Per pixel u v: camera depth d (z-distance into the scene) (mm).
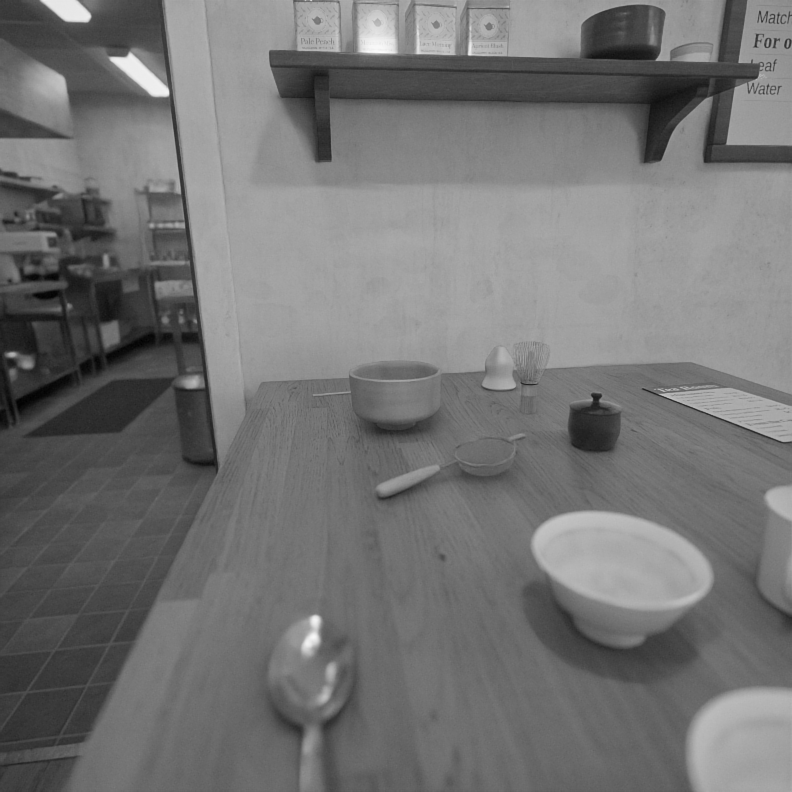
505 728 272
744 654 318
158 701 292
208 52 829
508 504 504
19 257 4472
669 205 1005
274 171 900
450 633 339
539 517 479
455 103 907
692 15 917
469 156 934
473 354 1037
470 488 538
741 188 1014
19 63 3377
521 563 411
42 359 4751
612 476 560
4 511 2423
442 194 946
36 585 1886
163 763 256
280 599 374
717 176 1001
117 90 5773
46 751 1258
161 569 1967
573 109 935
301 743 266
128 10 3844
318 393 890
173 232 6481
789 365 1136
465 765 253
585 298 1035
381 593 379
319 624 330
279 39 847
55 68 5058
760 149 979
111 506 2449
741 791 217
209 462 2903
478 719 277
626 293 1043
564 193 973
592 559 374
